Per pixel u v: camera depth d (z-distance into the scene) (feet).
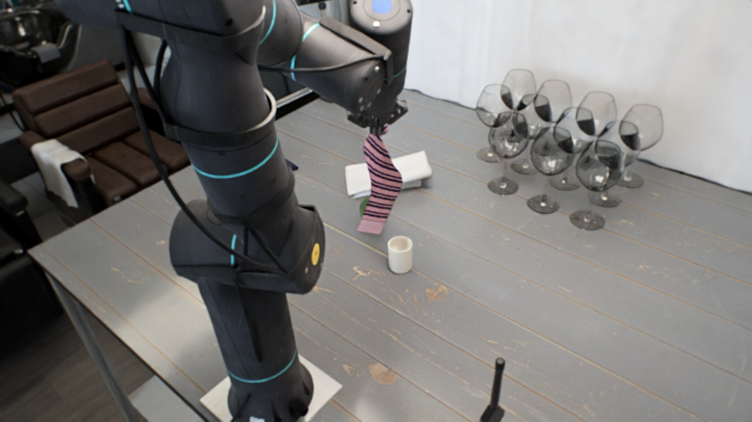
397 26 2.741
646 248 4.309
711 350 3.525
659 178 5.043
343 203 4.969
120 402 5.854
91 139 8.713
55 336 7.748
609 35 4.944
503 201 4.879
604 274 4.107
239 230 2.255
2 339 6.991
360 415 3.277
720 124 4.713
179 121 1.840
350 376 3.498
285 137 5.974
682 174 5.076
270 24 2.292
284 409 3.180
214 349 3.721
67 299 4.945
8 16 9.362
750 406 3.204
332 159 5.572
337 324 3.844
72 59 9.171
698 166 4.999
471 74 6.091
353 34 2.758
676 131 4.954
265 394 3.069
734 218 4.546
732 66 4.439
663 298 3.892
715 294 3.899
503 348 3.615
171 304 4.073
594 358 3.519
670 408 3.218
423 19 6.166
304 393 3.289
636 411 3.213
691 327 3.678
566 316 3.804
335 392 3.377
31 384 7.121
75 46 9.085
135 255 4.534
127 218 4.944
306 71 2.667
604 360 3.503
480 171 5.273
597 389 3.340
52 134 8.348
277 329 2.862
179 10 1.572
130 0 1.596
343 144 5.798
